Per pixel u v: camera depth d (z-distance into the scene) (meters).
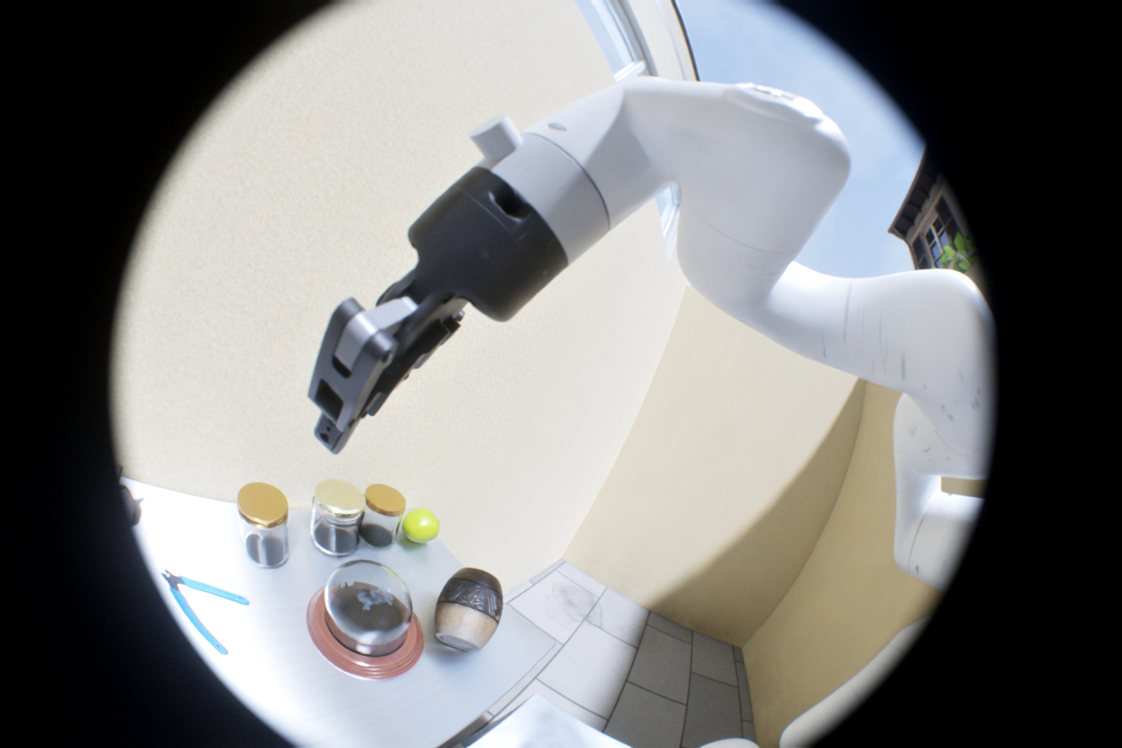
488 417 0.592
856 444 0.968
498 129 0.068
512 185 0.082
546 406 0.782
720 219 0.082
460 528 0.643
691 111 0.051
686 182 0.083
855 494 0.791
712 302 0.144
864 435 0.899
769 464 1.329
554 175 0.082
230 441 0.158
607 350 0.999
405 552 0.340
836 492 0.992
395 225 0.277
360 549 0.283
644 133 0.074
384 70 0.119
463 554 0.699
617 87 0.072
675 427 1.721
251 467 0.189
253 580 0.102
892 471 0.522
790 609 0.785
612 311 0.916
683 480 1.596
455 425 0.516
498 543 0.861
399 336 0.095
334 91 0.096
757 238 0.076
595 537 1.757
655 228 0.996
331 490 0.261
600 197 0.095
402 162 0.234
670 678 0.709
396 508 0.325
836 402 1.143
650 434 1.792
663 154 0.080
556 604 1.236
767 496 1.275
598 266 0.734
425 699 0.111
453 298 0.105
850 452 1.000
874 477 0.665
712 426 1.597
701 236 0.102
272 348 0.197
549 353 0.697
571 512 1.464
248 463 0.184
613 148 0.079
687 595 1.309
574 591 1.427
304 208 0.166
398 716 0.074
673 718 0.421
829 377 1.205
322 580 0.185
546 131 0.077
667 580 1.418
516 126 0.328
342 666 0.094
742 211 0.069
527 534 1.050
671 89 0.054
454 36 0.132
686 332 1.842
